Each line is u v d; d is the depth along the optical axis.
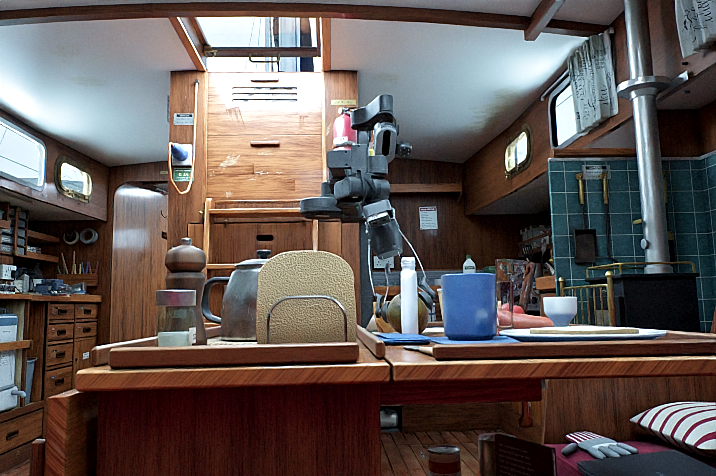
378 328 1.139
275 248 2.720
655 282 1.689
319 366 0.560
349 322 0.614
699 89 1.888
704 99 1.984
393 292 3.766
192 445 0.582
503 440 1.100
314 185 2.777
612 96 2.234
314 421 0.590
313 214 1.705
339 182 1.186
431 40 2.503
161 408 0.585
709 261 2.000
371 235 1.154
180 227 2.710
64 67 2.671
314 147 2.800
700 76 1.753
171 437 0.582
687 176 2.034
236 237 2.718
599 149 2.040
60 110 3.167
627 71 2.130
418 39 2.499
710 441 1.183
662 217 1.795
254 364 0.561
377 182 1.174
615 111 2.219
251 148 2.785
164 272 4.843
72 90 2.930
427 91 3.082
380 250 1.135
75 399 0.560
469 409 3.720
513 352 0.572
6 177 3.069
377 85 3.030
